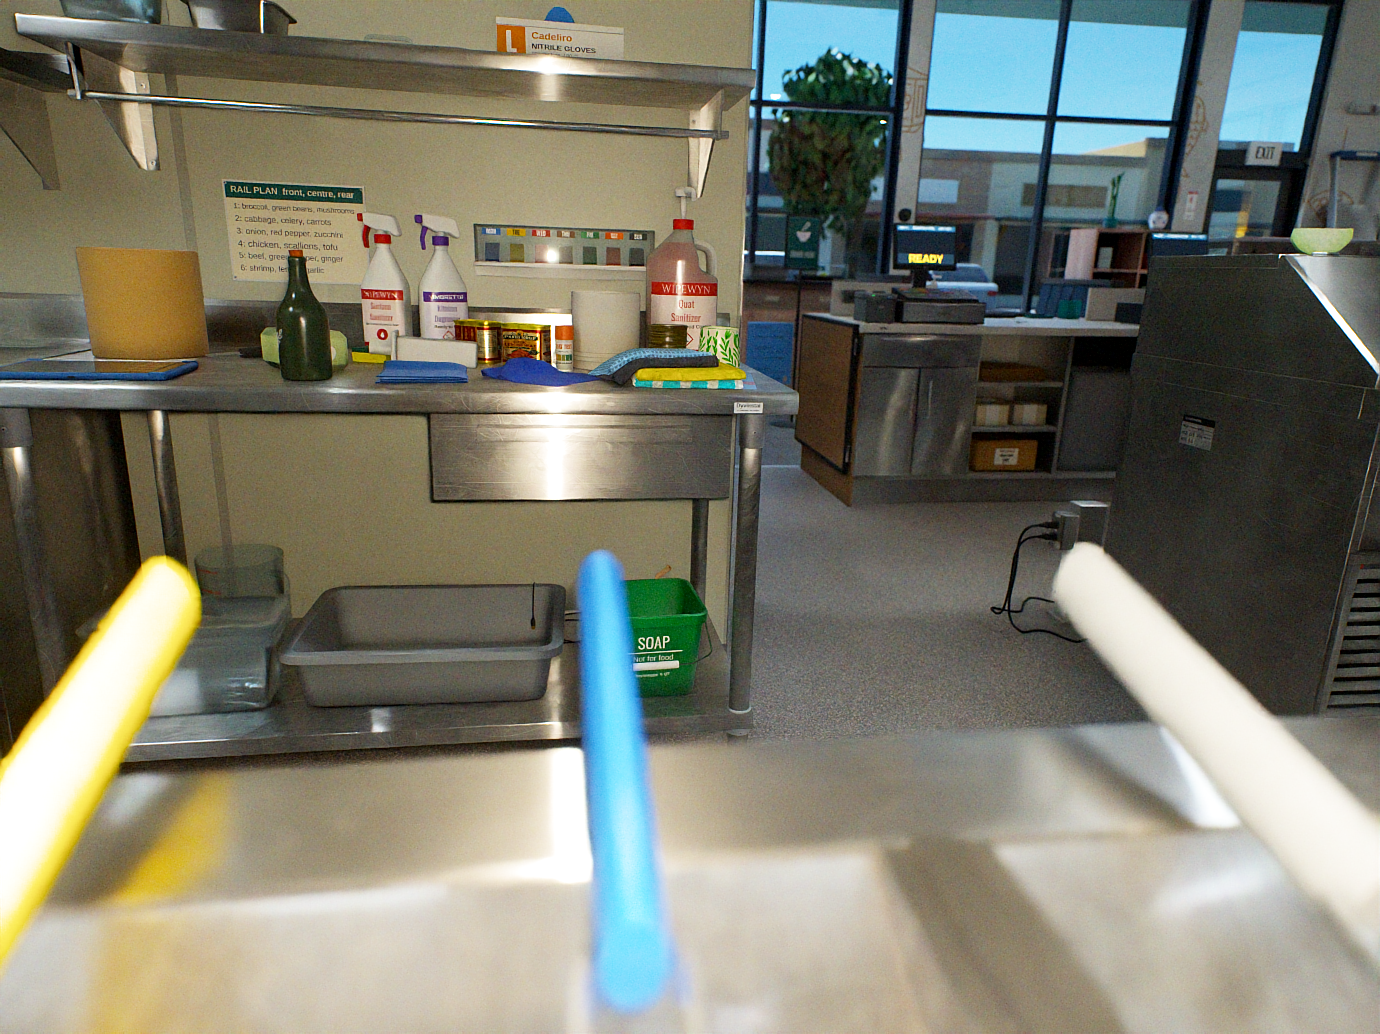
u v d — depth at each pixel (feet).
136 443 6.870
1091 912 1.051
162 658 1.126
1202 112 27.441
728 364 5.865
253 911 0.965
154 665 1.105
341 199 6.618
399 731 5.565
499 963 0.948
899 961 0.988
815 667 8.558
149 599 1.135
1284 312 6.367
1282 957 1.036
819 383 15.492
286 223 6.607
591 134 6.765
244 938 0.944
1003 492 14.982
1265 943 1.046
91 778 0.955
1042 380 14.706
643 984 0.823
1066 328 14.120
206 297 6.673
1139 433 7.902
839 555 11.941
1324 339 6.050
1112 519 8.284
